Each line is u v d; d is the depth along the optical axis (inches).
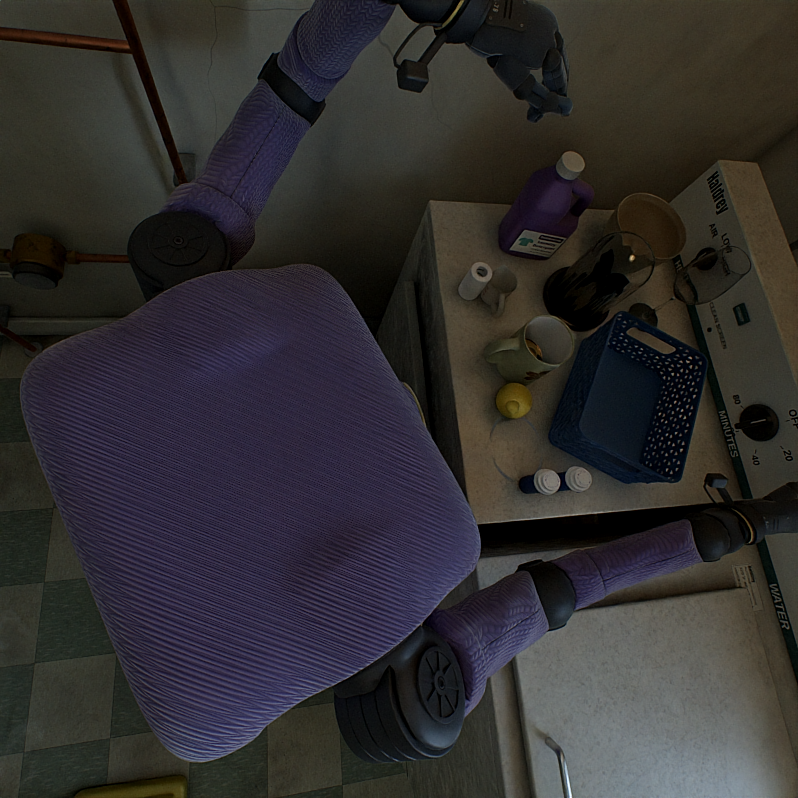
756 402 34.14
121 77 30.09
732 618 31.69
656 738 28.50
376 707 15.37
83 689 53.78
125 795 50.34
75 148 35.22
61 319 61.17
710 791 28.16
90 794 49.99
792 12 29.54
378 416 17.79
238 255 22.24
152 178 38.82
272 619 14.63
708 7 28.80
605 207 47.81
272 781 54.44
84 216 42.68
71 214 42.28
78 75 29.73
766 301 33.21
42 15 26.19
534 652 28.70
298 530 15.66
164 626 13.93
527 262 38.48
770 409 32.97
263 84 22.93
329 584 15.09
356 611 15.03
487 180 42.41
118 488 14.80
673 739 28.67
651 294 39.87
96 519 14.53
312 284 19.17
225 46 28.70
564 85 17.82
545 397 35.03
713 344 37.53
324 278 19.70
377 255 53.09
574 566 26.25
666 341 33.73
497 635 20.22
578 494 33.18
